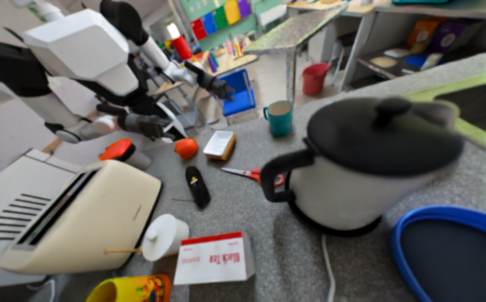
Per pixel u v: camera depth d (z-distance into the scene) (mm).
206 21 2898
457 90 336
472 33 887
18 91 436
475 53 889
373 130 122
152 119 522
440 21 978
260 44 1034
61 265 242
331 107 160
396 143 109
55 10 415
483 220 189
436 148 99
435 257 191
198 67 612
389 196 122
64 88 1684
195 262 229
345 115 143
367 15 1124
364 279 203
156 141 2552
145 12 6929
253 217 312
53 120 528
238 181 388
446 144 99
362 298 193
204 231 331
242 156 444
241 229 305
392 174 101
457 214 201
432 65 895
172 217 312
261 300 225
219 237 240
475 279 170
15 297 400
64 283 373
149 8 6608
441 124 123
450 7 689
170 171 523
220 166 449
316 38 1944
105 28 470
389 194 120
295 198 255
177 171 509
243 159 434
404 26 1184
